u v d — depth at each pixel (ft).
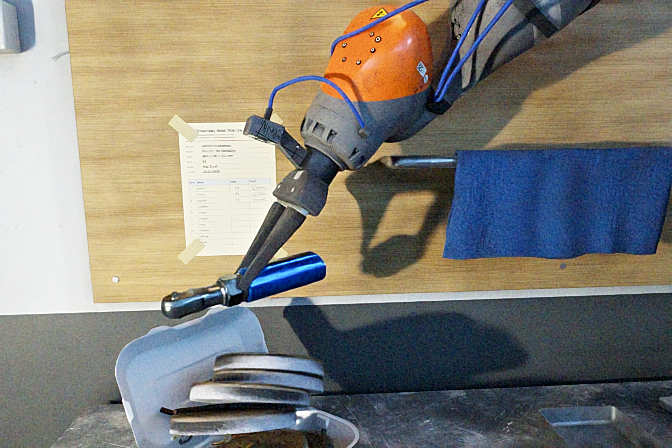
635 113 2.529
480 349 2.751
